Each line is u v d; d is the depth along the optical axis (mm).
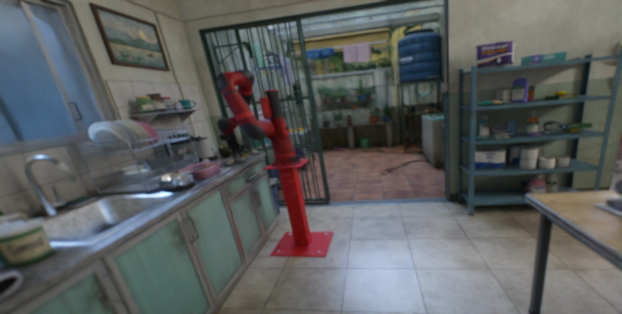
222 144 2963
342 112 6004
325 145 6315
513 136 2326
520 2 2183
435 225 2385
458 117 2541
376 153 5402
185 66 2567
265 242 2379
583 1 2128
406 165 4344
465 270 1774
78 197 1483
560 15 2177
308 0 2367
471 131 2244
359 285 1734
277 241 2384
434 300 1551
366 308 1543
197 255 1464
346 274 1853
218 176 1783
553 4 2159
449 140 2623
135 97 1888
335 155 5598
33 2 1473
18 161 1288
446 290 1617
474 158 2316
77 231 1372
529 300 1484
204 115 2767
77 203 1414
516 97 2227
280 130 1947
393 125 5950
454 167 2706
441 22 5061
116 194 1587
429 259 1924
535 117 2300
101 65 1752
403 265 1887
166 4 2398
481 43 2315
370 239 2267
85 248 961
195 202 1491
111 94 1791
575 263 1735
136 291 1094
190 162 1963
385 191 3313
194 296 1417
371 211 2796
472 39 2314
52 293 815
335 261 2011
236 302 1692
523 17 2214
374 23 5359
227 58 3365
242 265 1914
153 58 2177
